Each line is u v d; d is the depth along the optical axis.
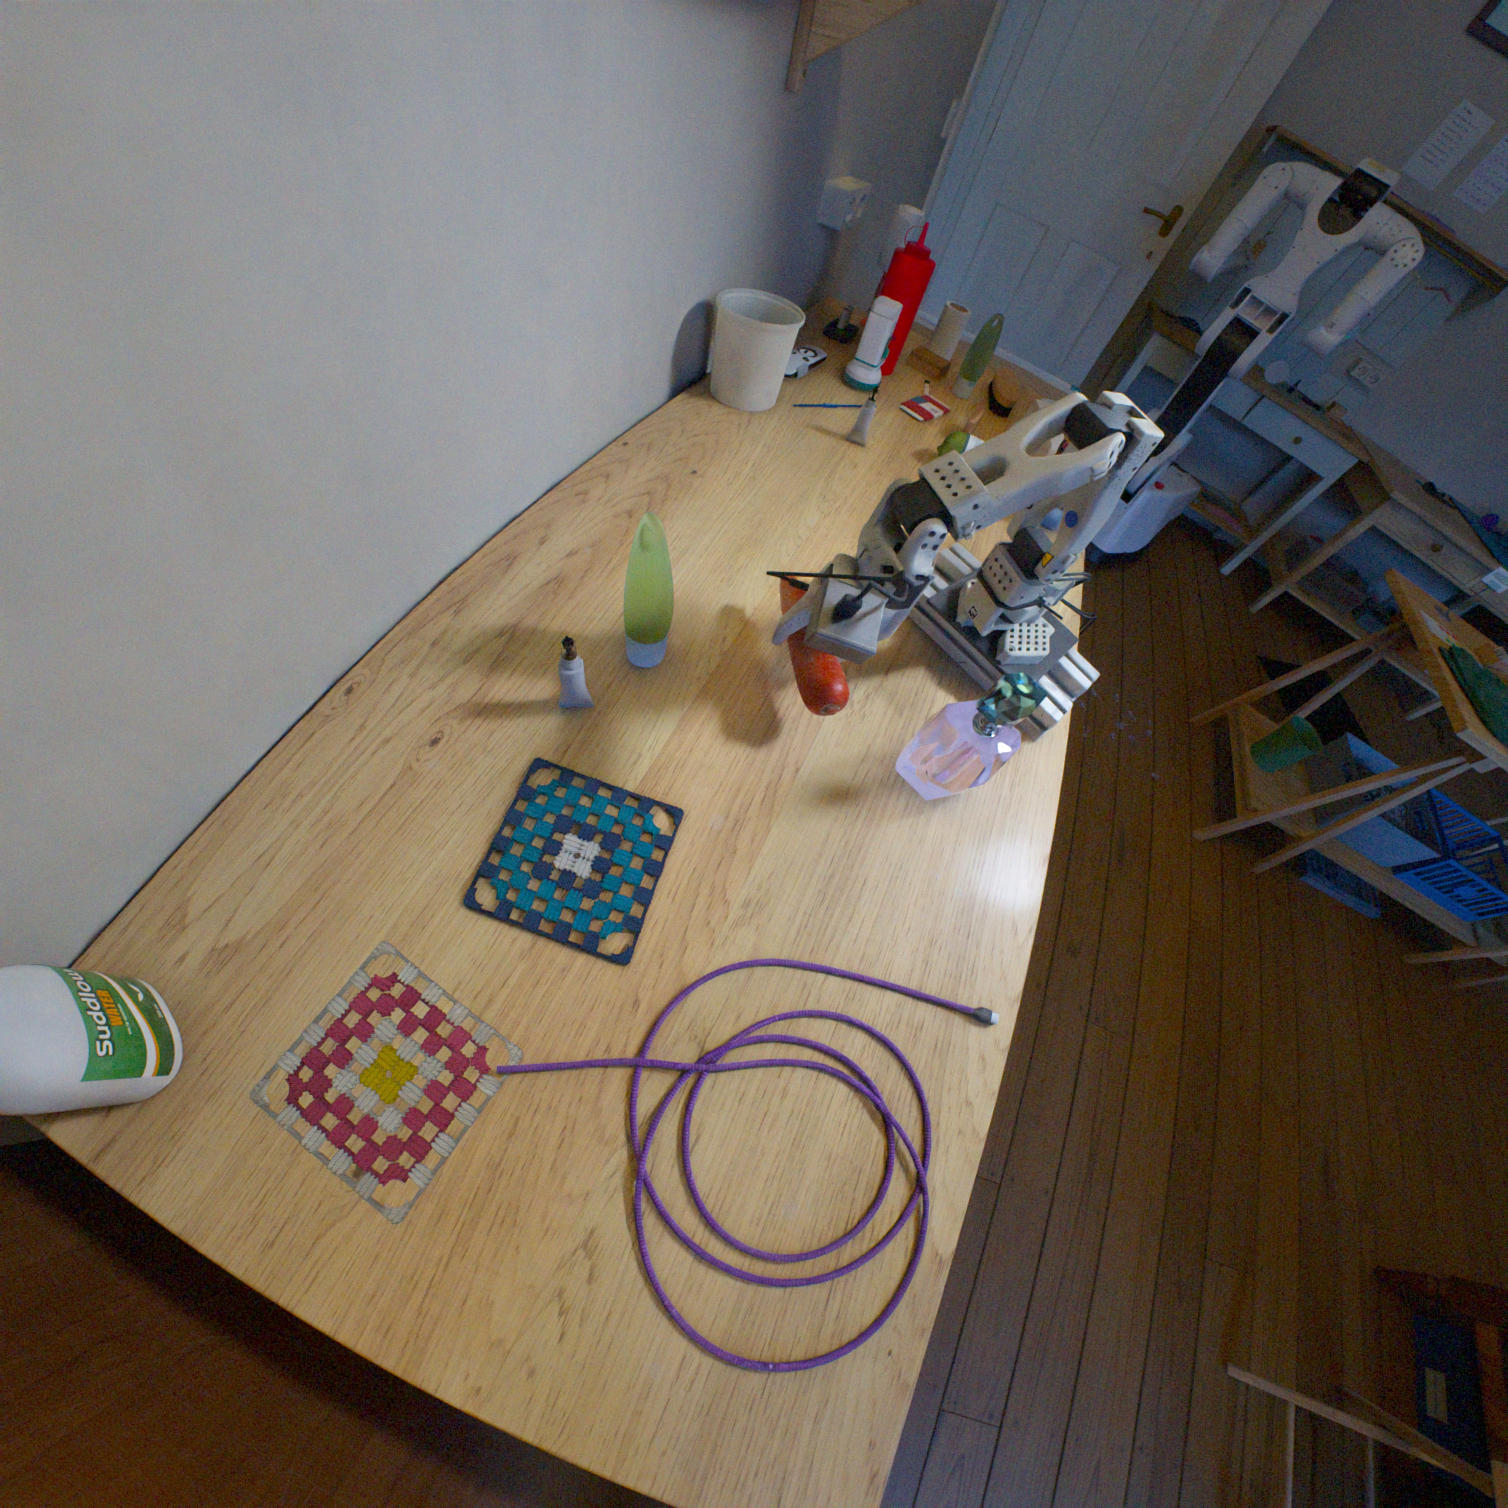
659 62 0.371
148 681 0.278
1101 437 0.312
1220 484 2.487
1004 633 0.527
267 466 0.290
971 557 0.609
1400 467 1.930
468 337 0.378
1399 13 1.155
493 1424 0.232
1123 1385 0.848
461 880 0.370
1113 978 1.278
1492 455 1.834
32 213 0.149
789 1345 0.280
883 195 1.041
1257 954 1.414
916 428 0.815
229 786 0.367
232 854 0.335
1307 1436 0.842
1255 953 1.414
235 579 0.305
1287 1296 0.977
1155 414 1.921
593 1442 0.237
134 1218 0.295
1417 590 1.177
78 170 0.153
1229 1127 1.149
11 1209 0.242
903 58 0.750
